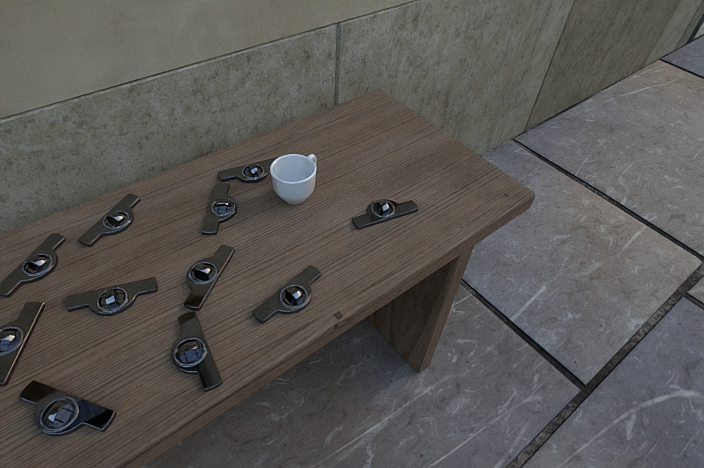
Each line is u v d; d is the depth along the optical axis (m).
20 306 0.523
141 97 0.688
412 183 0.699
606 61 1.703
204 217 0.630
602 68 1.719
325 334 0.527
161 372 0.479
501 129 1.498
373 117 0.812
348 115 0.813
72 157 0.678
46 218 0.614
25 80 0.582
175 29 0.660
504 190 0.700
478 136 1.428
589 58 1.595
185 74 0.710
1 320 0.510
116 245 0.589
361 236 0.621
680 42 2.096
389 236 0.624
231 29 0.713
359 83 0.960
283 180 0.608
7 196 0.653
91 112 0.656
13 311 0.518
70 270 0.559
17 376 0.468
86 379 0.470
